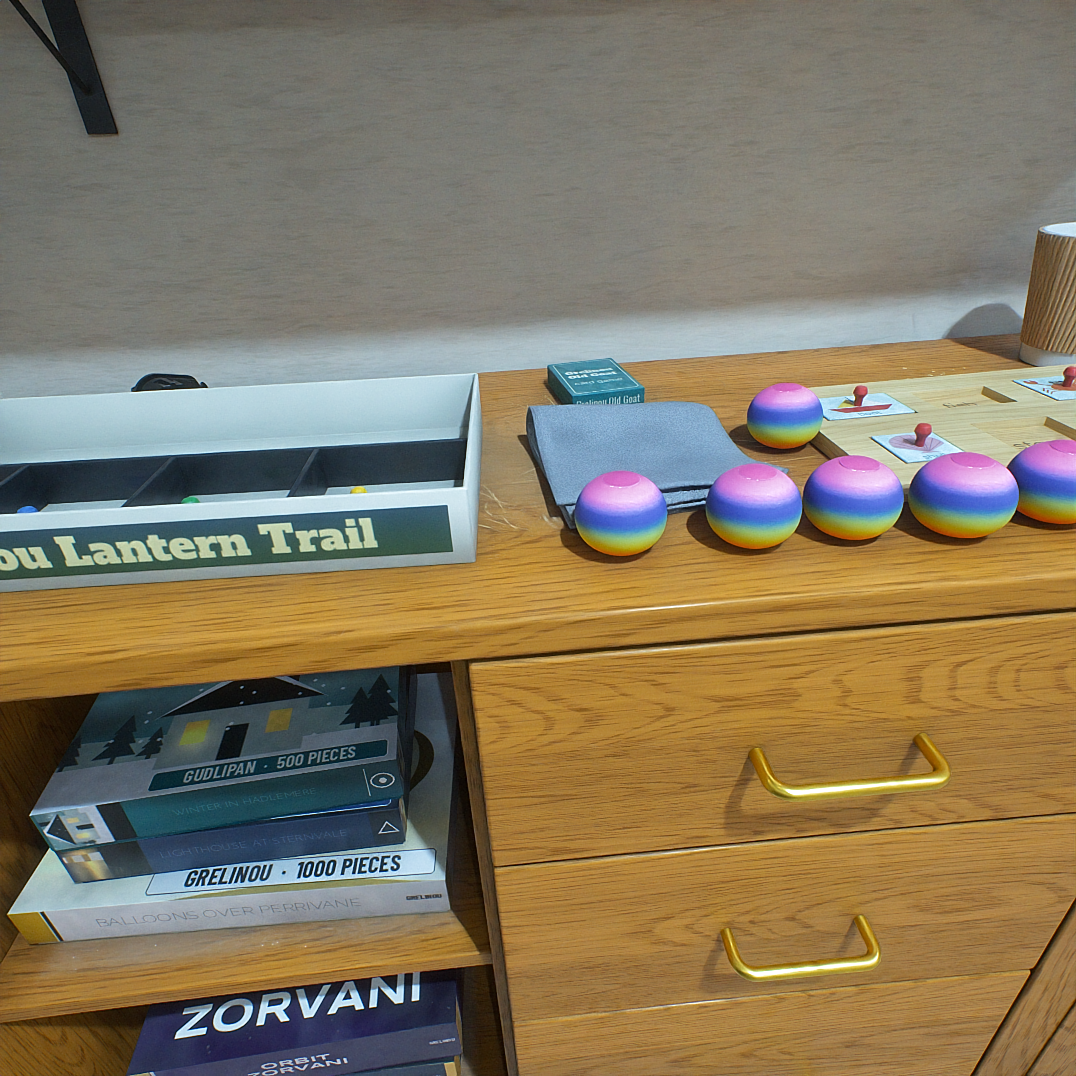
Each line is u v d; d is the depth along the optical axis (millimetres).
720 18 581
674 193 646
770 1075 631
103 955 572
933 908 509
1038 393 538
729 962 526
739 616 353
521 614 347
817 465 478
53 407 537
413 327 690
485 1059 797
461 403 550
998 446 460
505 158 621
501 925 479
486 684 363
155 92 577
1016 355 661
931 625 369
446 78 587
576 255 667
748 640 365
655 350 721
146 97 579
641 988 536
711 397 604
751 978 475
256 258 647
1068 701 405
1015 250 699
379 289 669
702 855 455
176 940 579
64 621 360
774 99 614
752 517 364
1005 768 432
